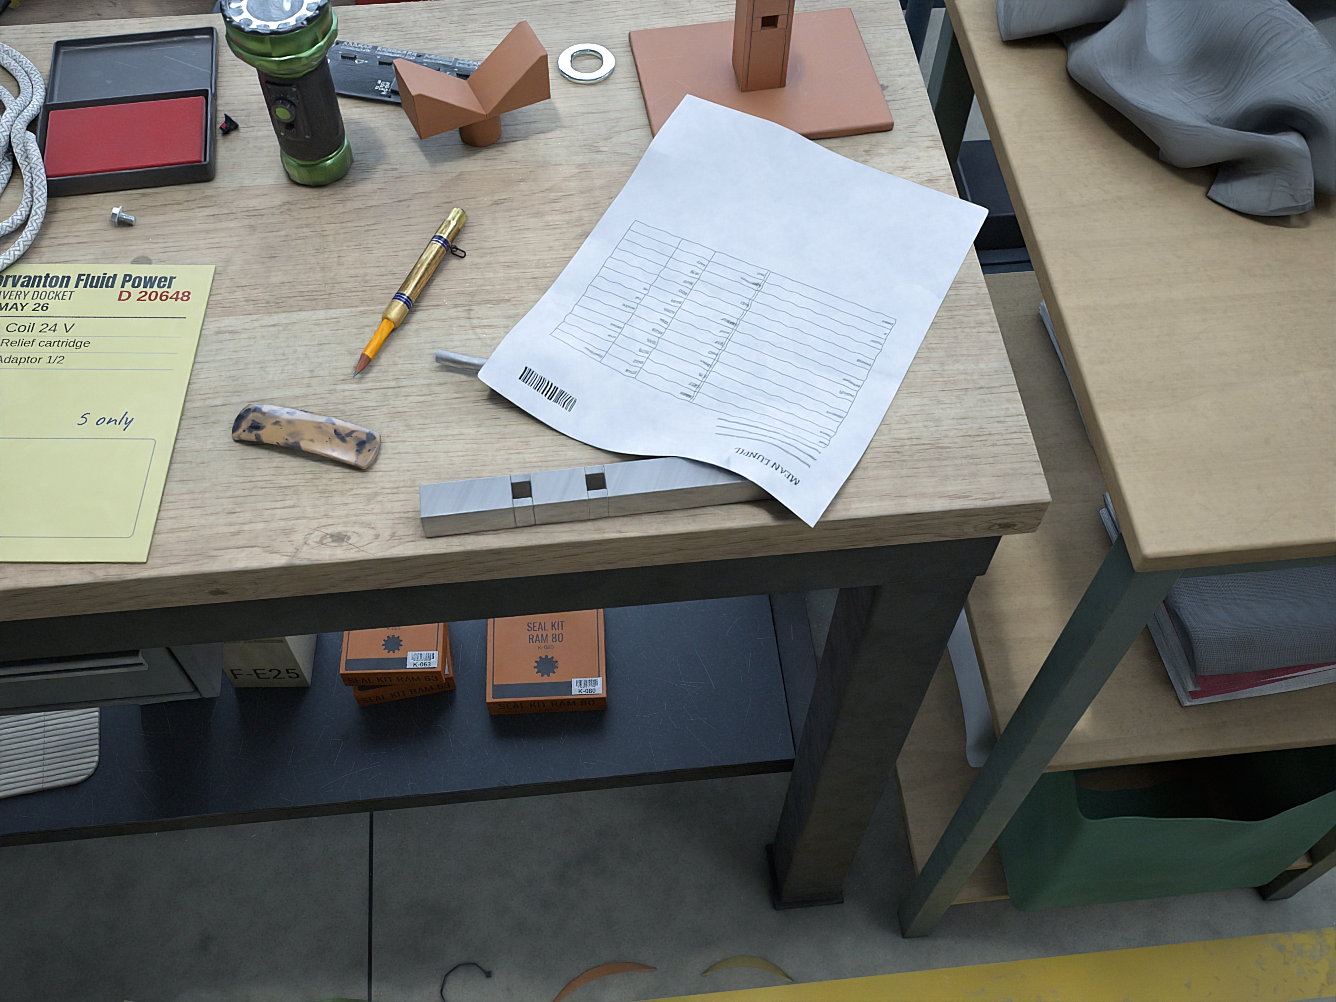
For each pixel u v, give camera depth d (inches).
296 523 28.56
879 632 35.43
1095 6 35.48
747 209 33.49
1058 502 45.35
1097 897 51.32
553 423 29.83
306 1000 55.41
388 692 53.06
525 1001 55.46
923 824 54.35
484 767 52.33
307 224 33.14
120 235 32.90
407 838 59.07
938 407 30.34
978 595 43.43
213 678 36.24
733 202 33.61
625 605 32.14
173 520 28.57
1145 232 33.25
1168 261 32.75
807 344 31.22
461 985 55.78
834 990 55.77
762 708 53.75
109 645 31.17
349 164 34.02
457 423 29.98
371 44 36.71
